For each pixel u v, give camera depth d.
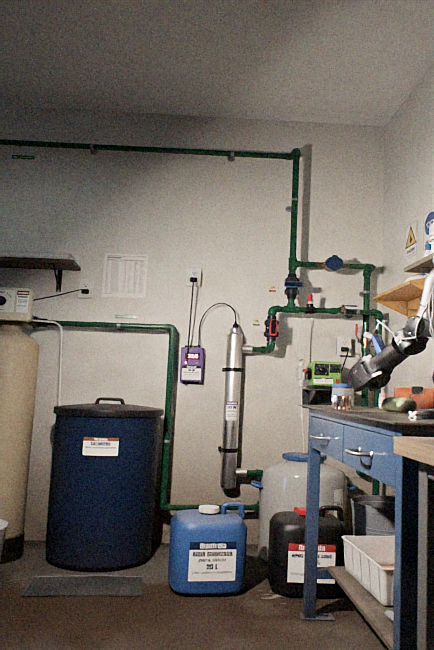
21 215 3.074
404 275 2.813
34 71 2.781
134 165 3.138
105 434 2.490
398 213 2.943
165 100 3.025
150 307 3.053
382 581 1.680
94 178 3.118
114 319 3.036
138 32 2.444
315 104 3.016
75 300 3.037
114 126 3.157
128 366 3.011
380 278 3.135
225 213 3.133
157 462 2.703
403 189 2.891
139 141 3.155
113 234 3.088
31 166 3.108
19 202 3.082
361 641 1.857
